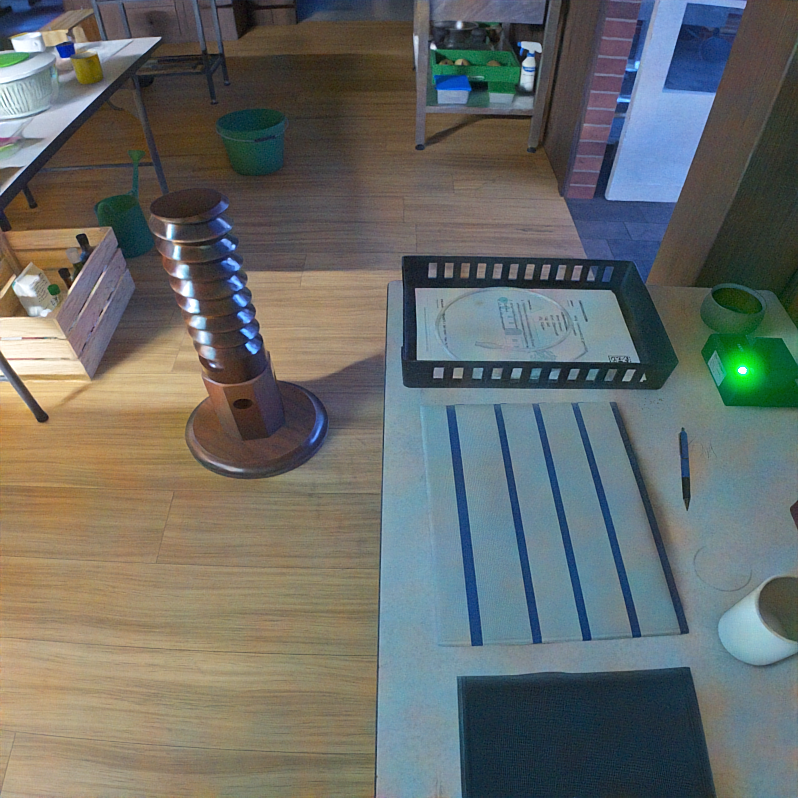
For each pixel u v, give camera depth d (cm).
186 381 187.3
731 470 76.9
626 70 311.2
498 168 282.2
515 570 67.1
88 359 183.9
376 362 193.4
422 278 100.3
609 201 263.6
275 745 118.1
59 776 111.1
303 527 153.8
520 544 69.3
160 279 222.1
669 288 102.5
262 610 138.6
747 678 58.7
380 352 196.4
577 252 235.7
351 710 123.5
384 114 325.2
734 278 105.1
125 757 114.8
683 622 62.5
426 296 98.2
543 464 76.7
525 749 53.6
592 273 226.6
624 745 53.6
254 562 147.0
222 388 146.9
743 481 75.7
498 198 262.7
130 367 191.2
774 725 55.2
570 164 250.9
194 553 148.2
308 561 147.5
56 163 290.5
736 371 82.3
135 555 147.3
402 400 84.6
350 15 478.8
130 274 212.5
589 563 67.5
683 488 74.3
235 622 136.5
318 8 497.6
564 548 68.9
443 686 58.9
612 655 60.9
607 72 216.4
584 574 66.6
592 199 264.3
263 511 156.8
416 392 85.6
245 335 138.0
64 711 120.6
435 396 85.1
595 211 257.3
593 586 65.6
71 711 120.7
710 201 98.2
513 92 273.3
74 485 160.8
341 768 115.2
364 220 249.1
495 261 97.5
